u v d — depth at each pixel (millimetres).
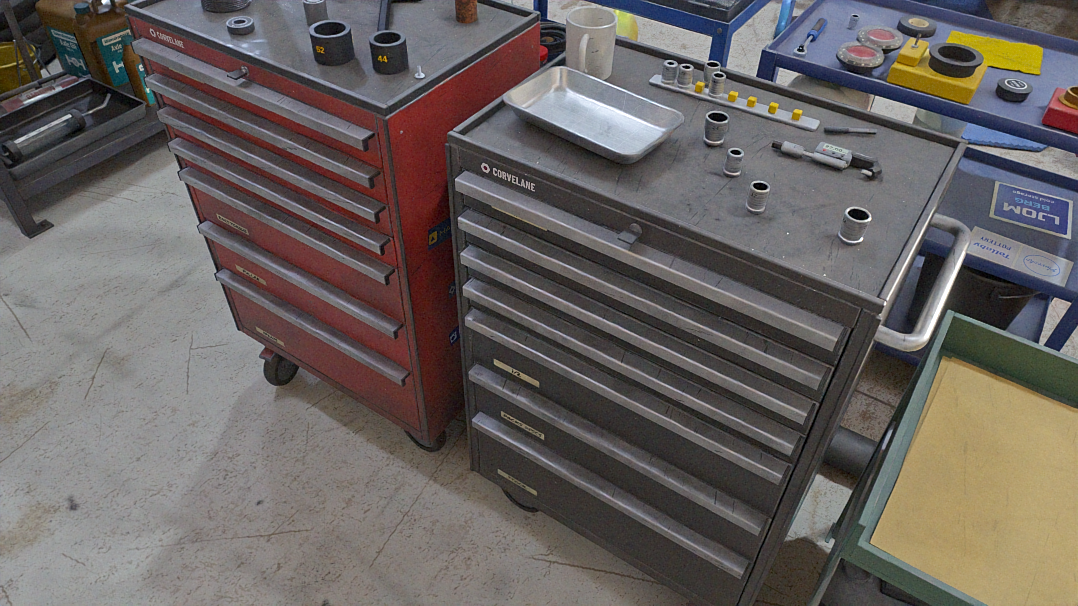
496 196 1126
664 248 1035
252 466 1921
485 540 1788
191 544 1768
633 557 1557
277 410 2046
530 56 1483
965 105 1555
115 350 2189
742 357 1070
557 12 3848
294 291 1724
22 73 2973
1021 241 1808
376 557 1753
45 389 2084
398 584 1708
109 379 2112
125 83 2917
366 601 1679
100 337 2223
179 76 1475
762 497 1220
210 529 1796
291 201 1464
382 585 1706
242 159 1469
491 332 1333
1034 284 1682
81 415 2024
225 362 2163
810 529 1822
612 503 1433
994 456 1217
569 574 1732
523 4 3909
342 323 1683
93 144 2628
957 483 1179
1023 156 2985
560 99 1225
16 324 2254
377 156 1272
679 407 1208
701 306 1058
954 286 1883
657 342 1119
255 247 1699
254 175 1523
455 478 1906
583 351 1219
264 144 1444
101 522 1804
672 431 1252
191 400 2065
